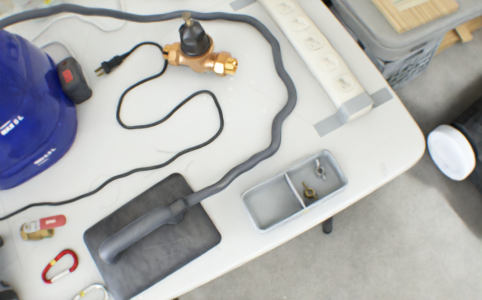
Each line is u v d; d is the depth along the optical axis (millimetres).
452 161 1233
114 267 560
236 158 624
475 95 1388
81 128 674
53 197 636
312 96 645
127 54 703
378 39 678
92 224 613
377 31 676
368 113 624
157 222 528
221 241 583
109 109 679
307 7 708
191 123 652
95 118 677
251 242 578
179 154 630
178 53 656
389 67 1170
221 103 658
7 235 623
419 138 600
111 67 697
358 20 708
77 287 581
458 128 1170
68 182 642
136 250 562
